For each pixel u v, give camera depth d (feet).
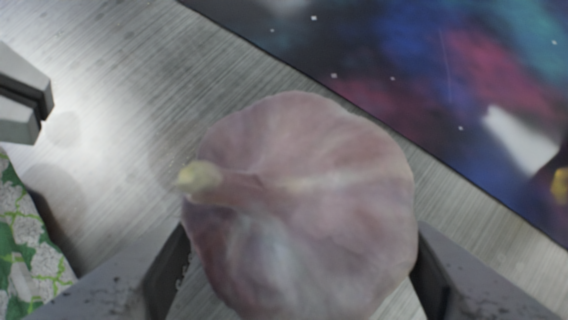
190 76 0.699
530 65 0.671
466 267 0.280
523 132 0.613
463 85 0.657
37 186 0.623
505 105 0.636
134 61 0.722
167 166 0.625
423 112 0.637
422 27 0.716
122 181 0.619
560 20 0.720
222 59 0.711
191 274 0.552
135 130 0.657
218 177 0.203
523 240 0.543
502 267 0.529
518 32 0.706
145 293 0.277
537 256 0.531
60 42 0.761
